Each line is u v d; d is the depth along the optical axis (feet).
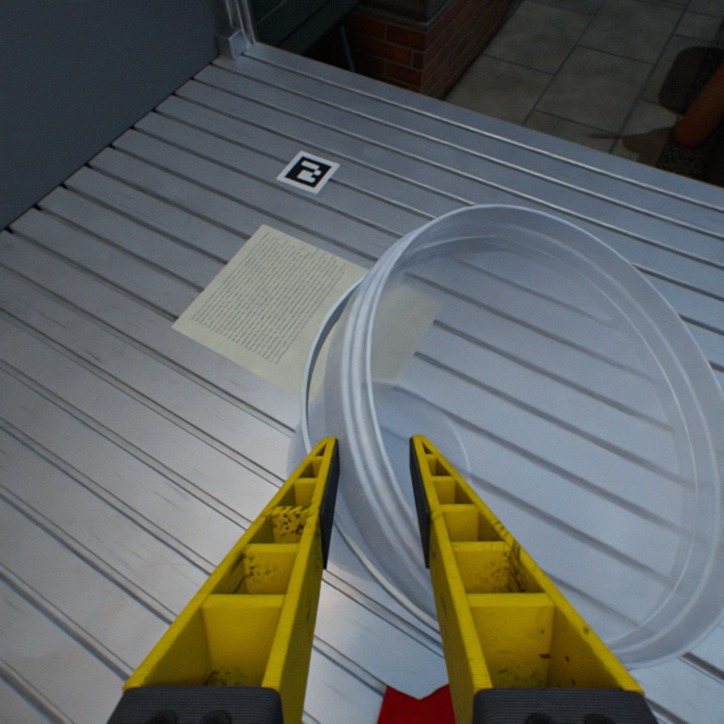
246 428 1.662
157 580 1.431
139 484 1.574
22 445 1.648
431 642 1.372
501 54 7.361
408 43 5.558
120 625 1.375
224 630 0.264
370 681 1.330
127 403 1.718
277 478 1.615
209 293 1.949
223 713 0.193
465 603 0.254
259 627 0.263
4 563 1.463
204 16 2.588
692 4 7.858
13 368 1.843
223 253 2.053
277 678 0.210
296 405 1.701
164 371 1.778
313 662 1.321
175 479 1.619
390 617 1.406
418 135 2.424
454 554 0.306
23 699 1.296
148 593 1.414
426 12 5.240
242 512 1.524
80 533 1.501
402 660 1.319
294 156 2.348
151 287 1.972
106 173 2.348
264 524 0.349
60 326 1.887
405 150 2.352
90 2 2.057
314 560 0.327
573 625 0.236
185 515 1.522
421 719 1.243
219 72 2.710
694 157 6.134
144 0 2.259
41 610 1.402
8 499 1.587
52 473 1.597
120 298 1.948
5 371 1.796
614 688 0.206
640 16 7.746
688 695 1.272
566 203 2.154
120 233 2.123
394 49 5.707
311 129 2.447
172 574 1.438
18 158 2.072
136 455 1.663
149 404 1.757
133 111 2.460
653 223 2.085
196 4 2.513
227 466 1.598
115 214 2.181
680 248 2.013
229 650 0.269
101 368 1.792
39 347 1.841
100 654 1.361
